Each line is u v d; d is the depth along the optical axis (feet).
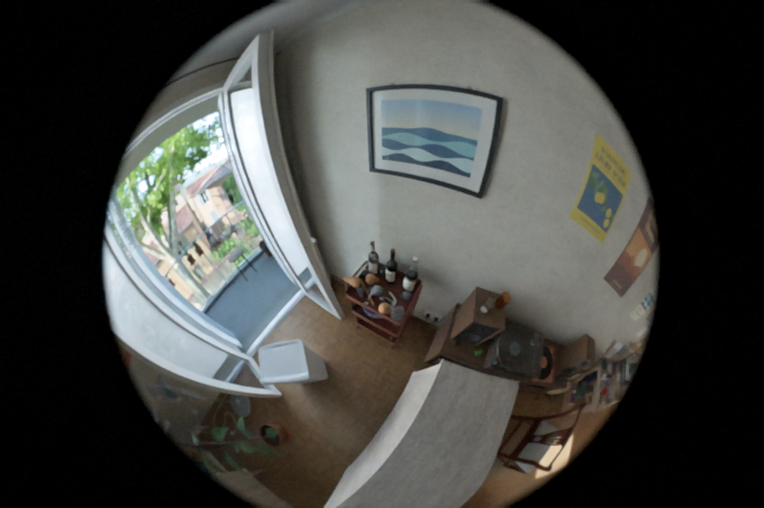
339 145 2.434
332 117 2.048
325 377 3.725
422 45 0.674
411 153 1.982
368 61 1.085
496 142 1.251
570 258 1.372
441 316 4.279
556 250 1.518
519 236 1.858
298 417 2.883
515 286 2.399
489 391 1.436
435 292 3.825
